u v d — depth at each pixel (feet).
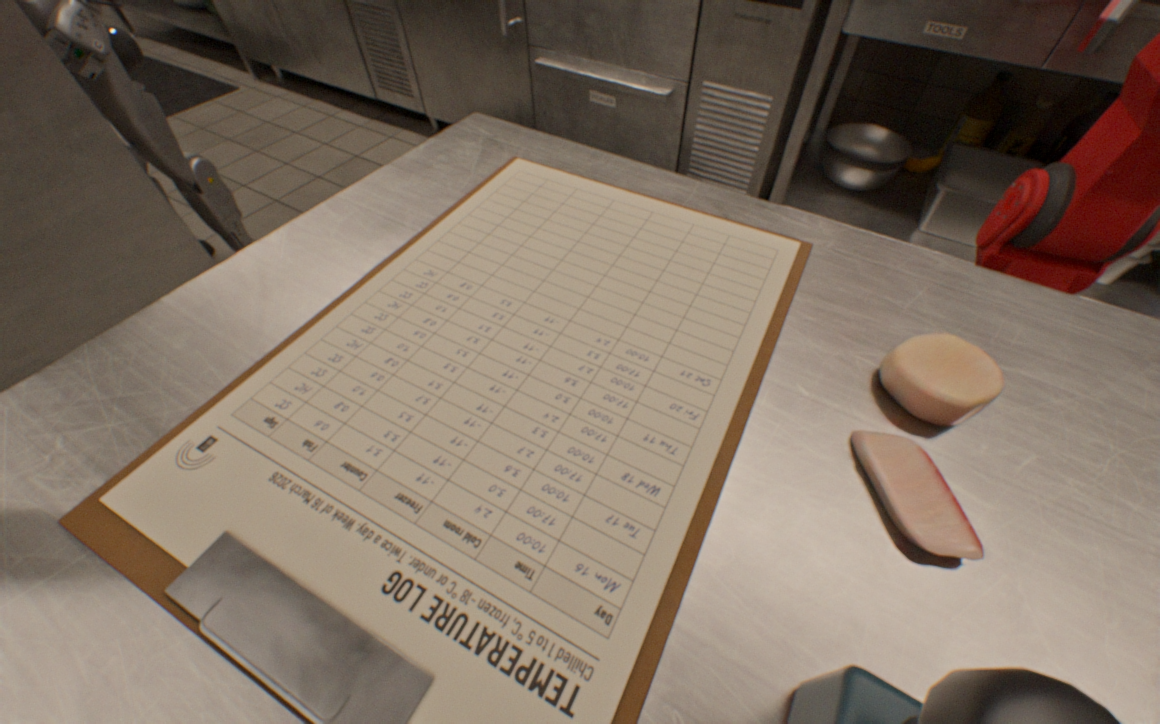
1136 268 4.529
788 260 0.956
